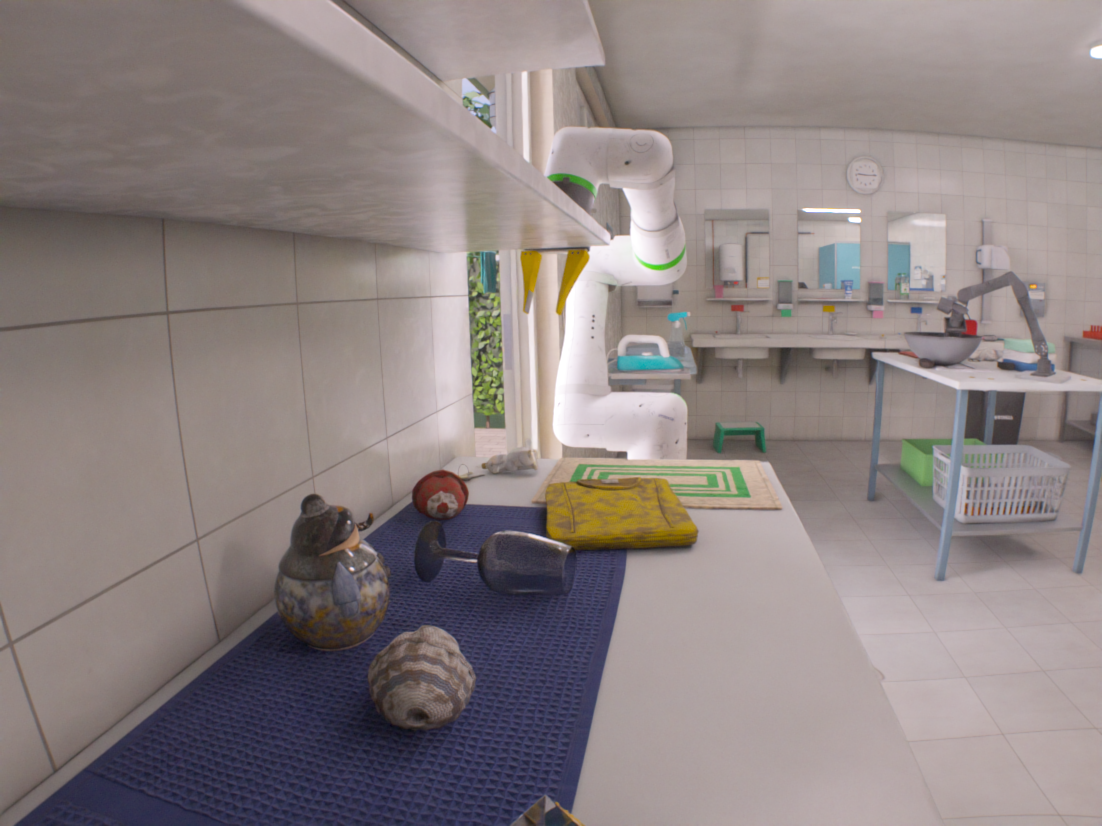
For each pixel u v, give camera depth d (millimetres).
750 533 751
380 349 862
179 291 475
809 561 659
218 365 530
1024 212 4156
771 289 4685
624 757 377
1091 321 4178
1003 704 1503
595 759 376
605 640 521
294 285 649
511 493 941
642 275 1482
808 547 697
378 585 513
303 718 408
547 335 2237
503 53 927
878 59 2874
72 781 310
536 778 356
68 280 359
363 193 434
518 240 898
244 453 569
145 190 331
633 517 762
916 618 2072
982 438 4172
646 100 3899
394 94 225
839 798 318
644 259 1400
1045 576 2227
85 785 308
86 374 380
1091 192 3992
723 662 481
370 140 286
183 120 215
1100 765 1206
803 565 651
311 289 683
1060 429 4337
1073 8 1990
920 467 2932
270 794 328
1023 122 3584
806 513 3246
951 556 2551
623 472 1020
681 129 4586
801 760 357
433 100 263
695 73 3343
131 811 294
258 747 371
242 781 336
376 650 506
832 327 4569
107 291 397
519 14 779
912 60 2816
